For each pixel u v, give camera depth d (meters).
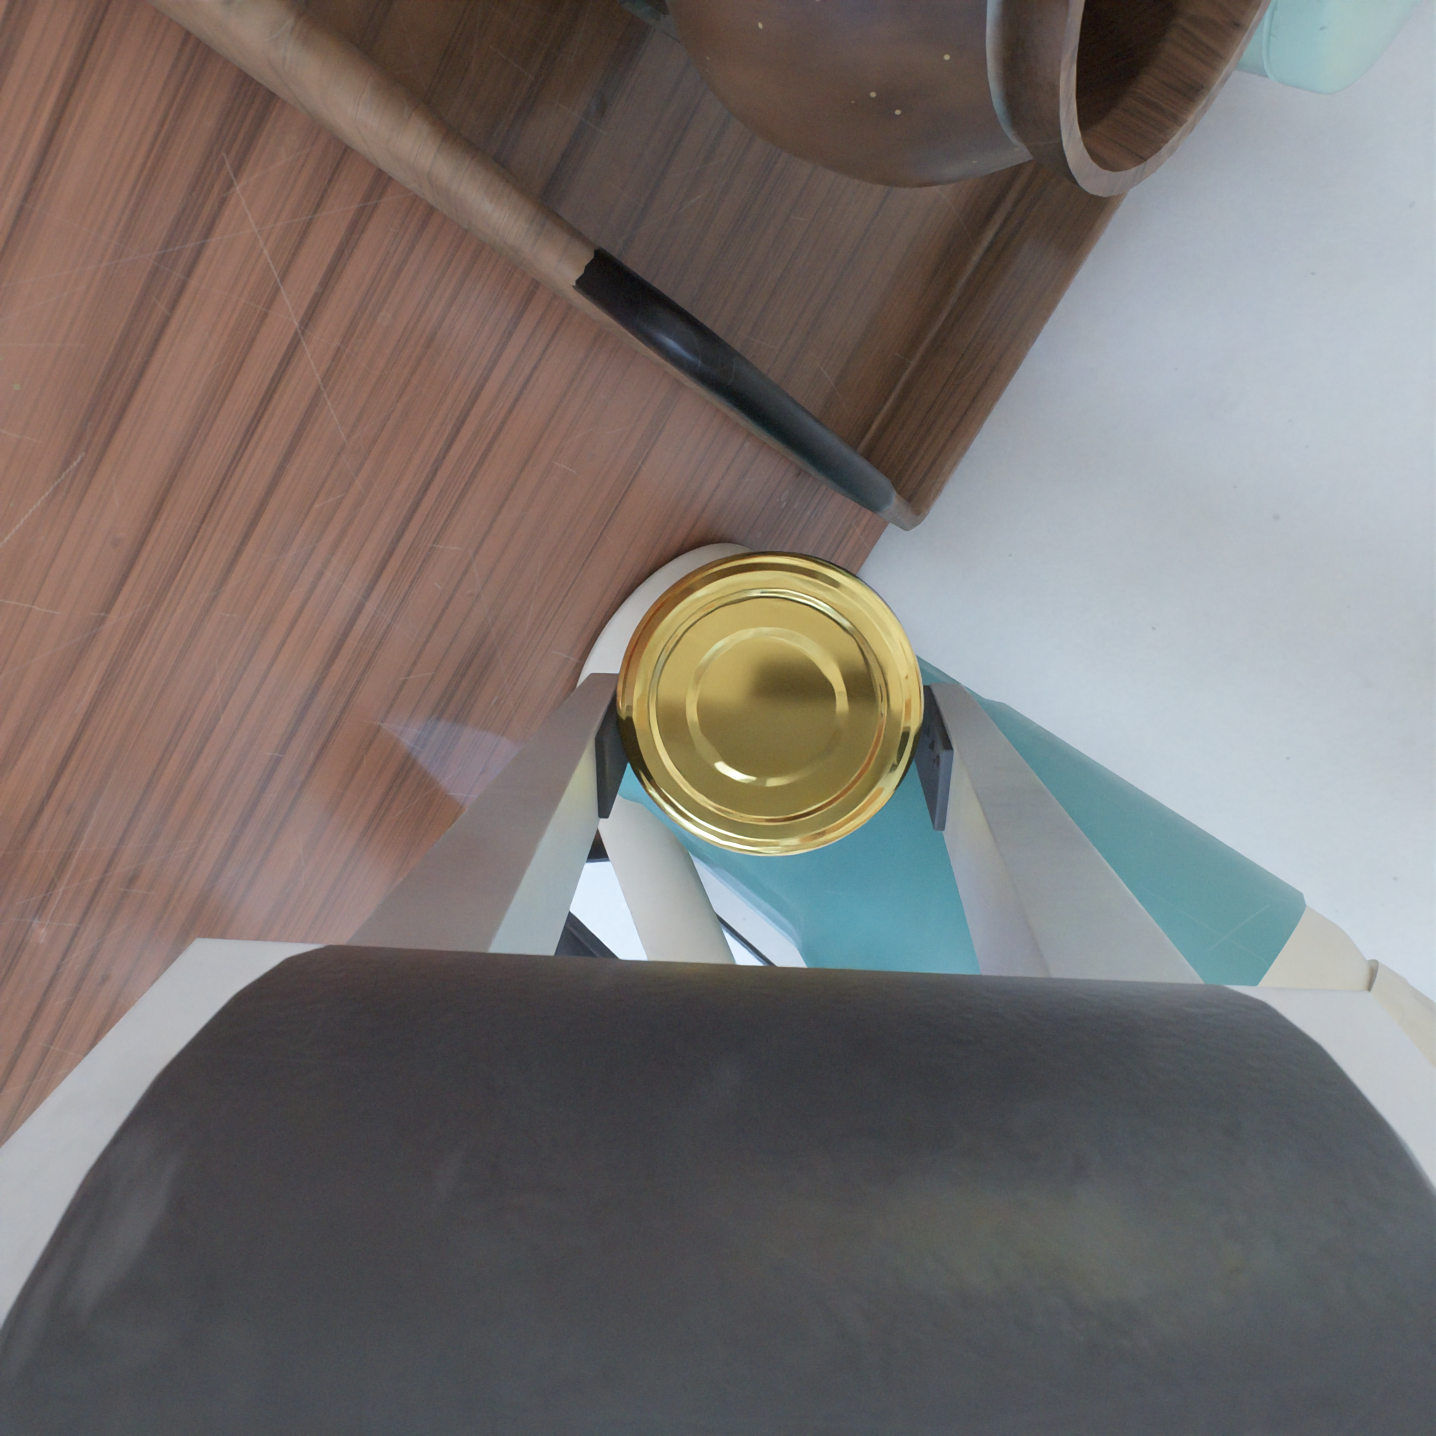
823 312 0.288
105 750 0.205
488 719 0.291
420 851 0.302
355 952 0.050
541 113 0.189
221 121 0.157
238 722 0.226
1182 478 0.376
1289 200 0.368
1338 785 0.341
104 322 0.161
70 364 0.161
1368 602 0.342
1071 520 0.394
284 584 0.214
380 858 0.290
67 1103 0.064
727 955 0.284
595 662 0.303
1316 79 0.230
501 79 0.180
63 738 0.196
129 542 0.184
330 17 0.154
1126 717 0.376
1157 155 0.160
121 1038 0.070
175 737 0.215
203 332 0.173
